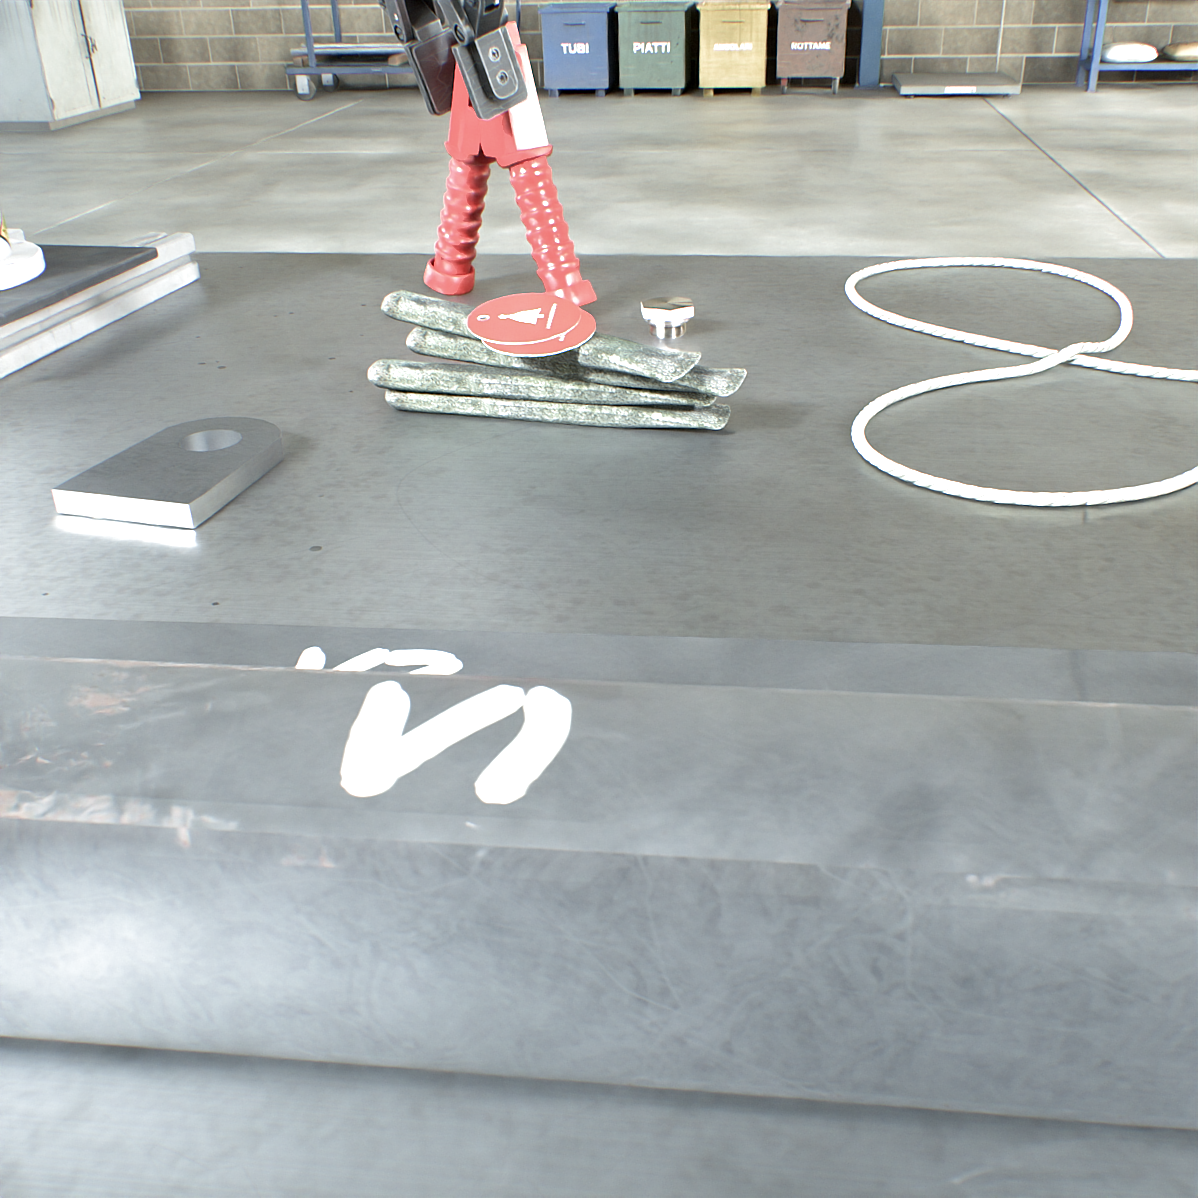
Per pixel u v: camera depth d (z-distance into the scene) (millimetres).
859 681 351
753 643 371
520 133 689
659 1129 233
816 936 214
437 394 576
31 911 232
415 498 496
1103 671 353
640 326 705
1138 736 238
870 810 219
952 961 213
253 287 800
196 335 706
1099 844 210
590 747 238
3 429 575
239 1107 239
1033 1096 225
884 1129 232
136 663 271
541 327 545
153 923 230
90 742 243
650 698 253
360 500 495
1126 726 241
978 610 406
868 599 414
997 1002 216
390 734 243
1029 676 352
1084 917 206
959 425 556
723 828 215
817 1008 221
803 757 234
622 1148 229
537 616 408
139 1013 241
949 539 453
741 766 232
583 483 506
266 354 671
